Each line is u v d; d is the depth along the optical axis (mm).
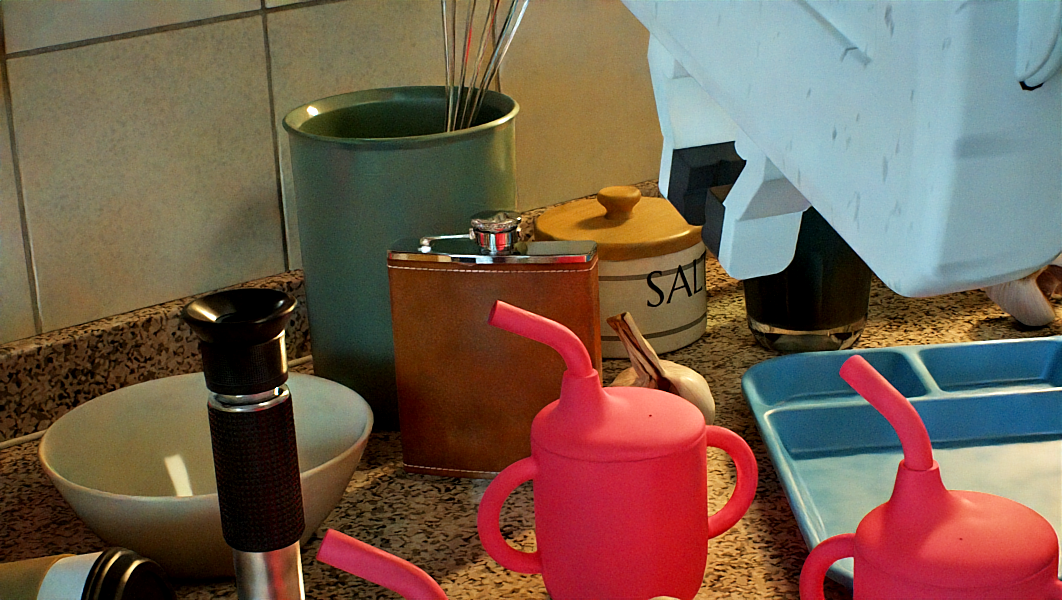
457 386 892
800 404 976
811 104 376
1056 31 323
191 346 1036
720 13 406
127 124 997
